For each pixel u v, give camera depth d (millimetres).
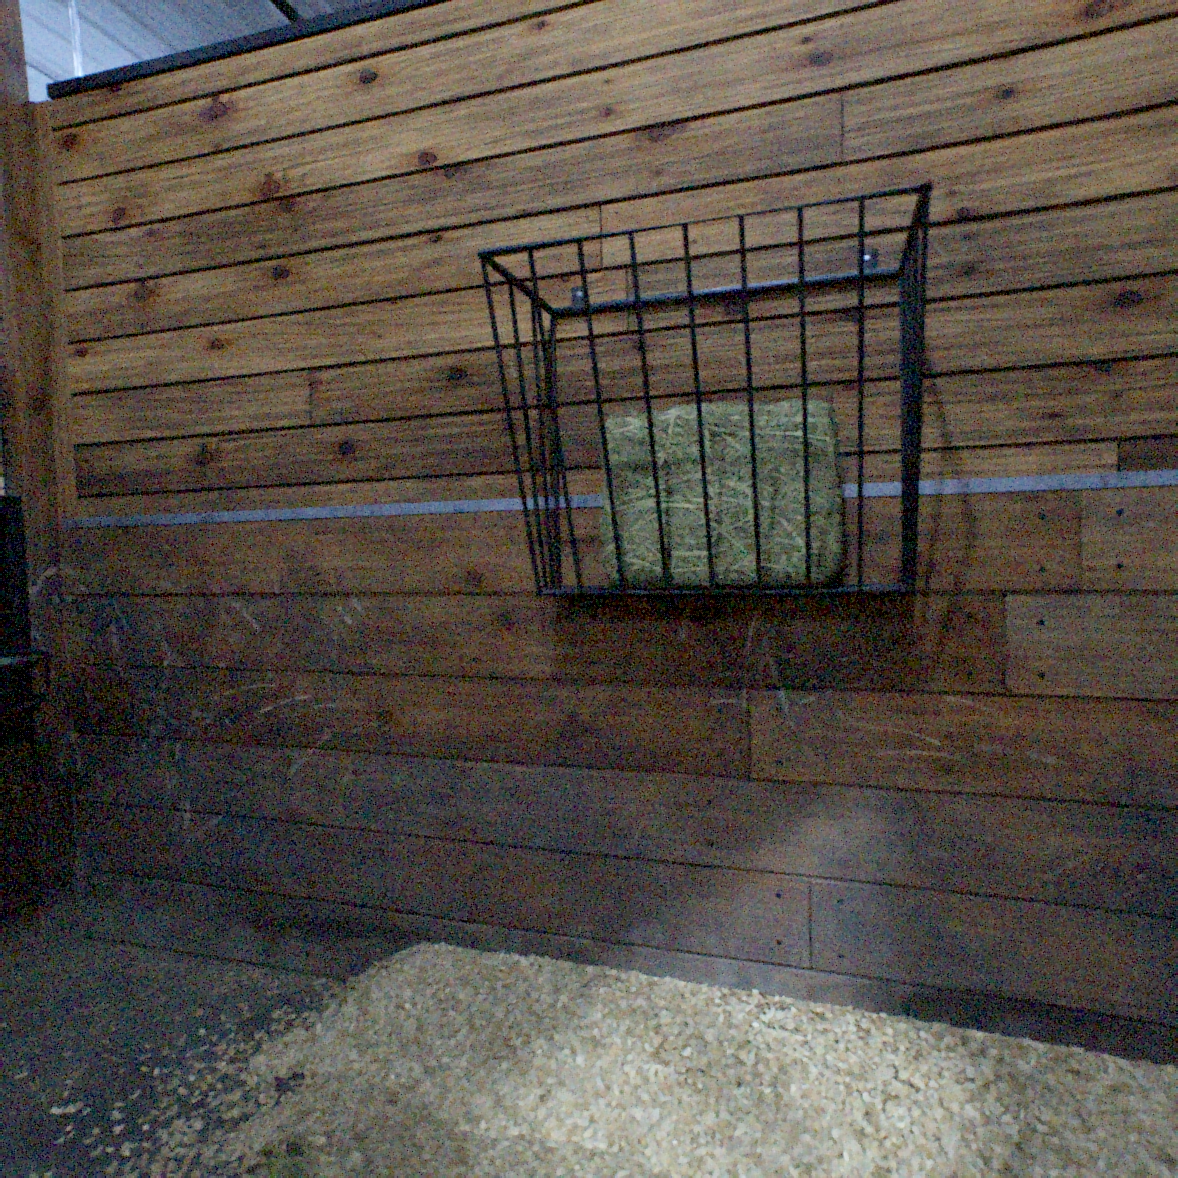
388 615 1766
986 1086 1318
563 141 1592
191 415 1916
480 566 1689
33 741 2008
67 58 3901
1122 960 1351
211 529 1908
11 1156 1374
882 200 1412
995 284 1363
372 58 1727
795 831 1509
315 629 1828
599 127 1566
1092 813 1352
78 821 2090
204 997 1804
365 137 1731
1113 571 1325
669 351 1545
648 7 1525
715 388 1521
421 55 1680
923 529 1413
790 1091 1330
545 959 1677
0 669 1591
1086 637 1342
